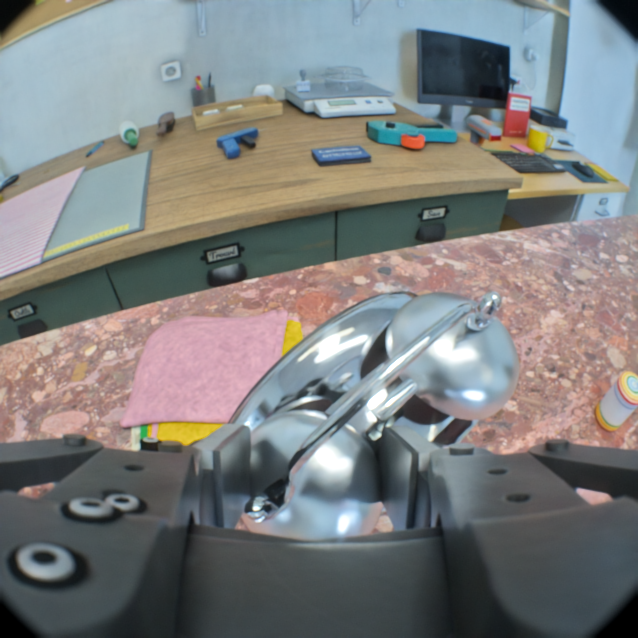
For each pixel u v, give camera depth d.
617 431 0.306
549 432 0.319
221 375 0.348
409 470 0.072
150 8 0.856
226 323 0.409
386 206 0.741
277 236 0.710
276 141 0.881
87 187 0.774
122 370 0.386
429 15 1.139
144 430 0.325
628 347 0.387
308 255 0.763
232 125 1.010
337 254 0.785
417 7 1.105
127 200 0.693
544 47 1.312
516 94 1.218
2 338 0.616
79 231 0.623
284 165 0.768
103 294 0.657
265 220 0.656
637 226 0.628
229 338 0.380
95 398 0.359
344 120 1.007
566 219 1.227
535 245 0.543
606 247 0.553
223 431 0.093
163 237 0.609
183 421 0.317
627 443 0.293
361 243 0.785
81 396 0.359
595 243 0.559
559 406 0.339
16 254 0.583
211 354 0.365
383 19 1.126
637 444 0.289
